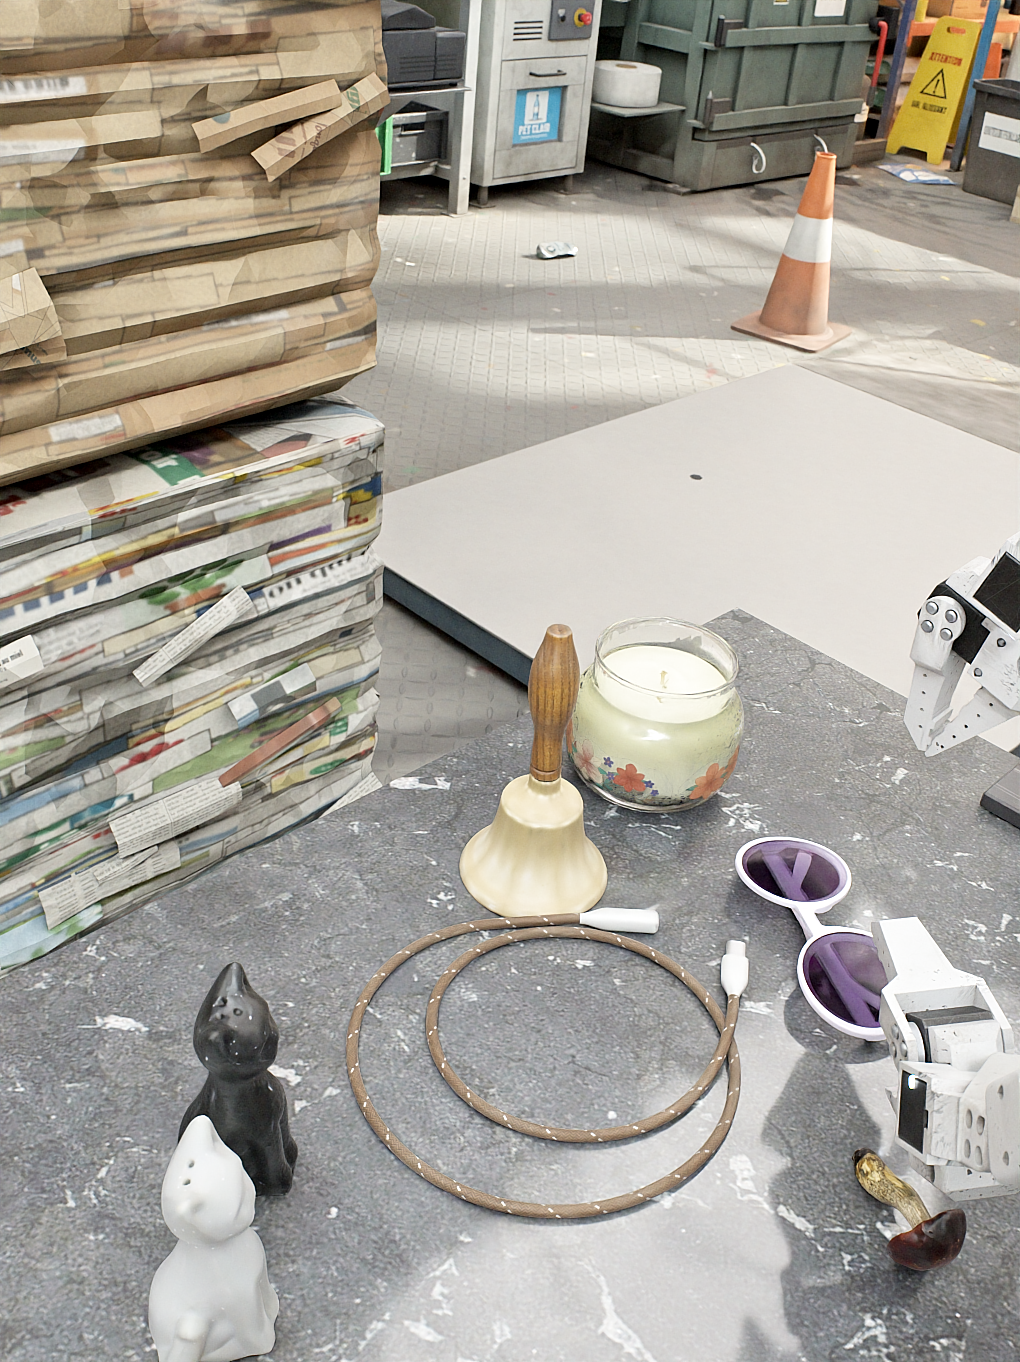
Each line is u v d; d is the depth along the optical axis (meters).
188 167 0.762
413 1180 0.561
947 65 5.923
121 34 0.690
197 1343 0.465
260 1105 0.518
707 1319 0.517
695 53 4.846
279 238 0.831
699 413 2.965
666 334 3.671
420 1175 0.561
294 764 1.051
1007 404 3.356
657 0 4.956
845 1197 0.570
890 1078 0.627
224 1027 0.485
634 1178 0.570
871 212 5.104
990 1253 0.551
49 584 0.808
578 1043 0.631
